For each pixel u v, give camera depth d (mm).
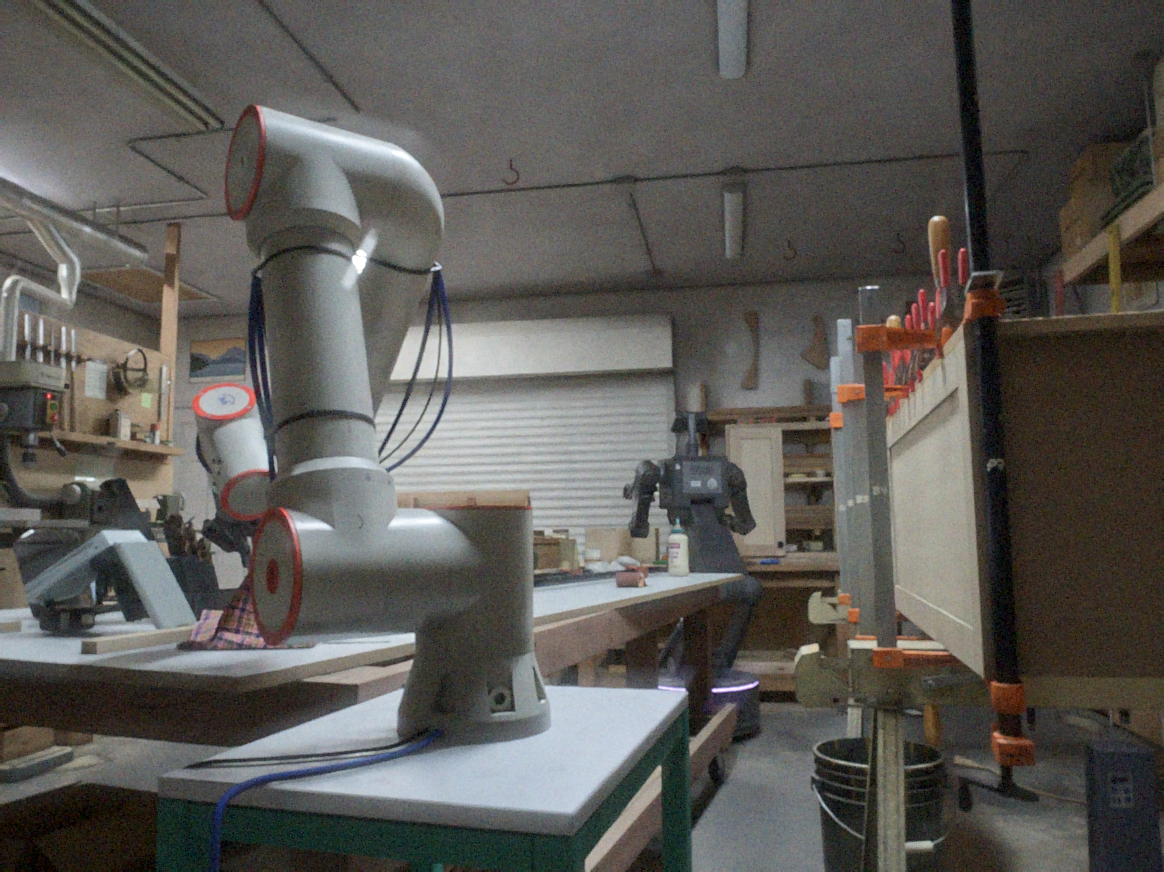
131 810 1636
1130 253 4269
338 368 799
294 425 775
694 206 5200
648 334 6629
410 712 797
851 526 2086
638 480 3955
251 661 1121
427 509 825
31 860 1457
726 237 5614
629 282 6776
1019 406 1159
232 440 1094
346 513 738
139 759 3513
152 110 3916
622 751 740
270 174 839
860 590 1782
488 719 777
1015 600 1135
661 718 869
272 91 3772
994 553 1096
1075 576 1121
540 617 1701
